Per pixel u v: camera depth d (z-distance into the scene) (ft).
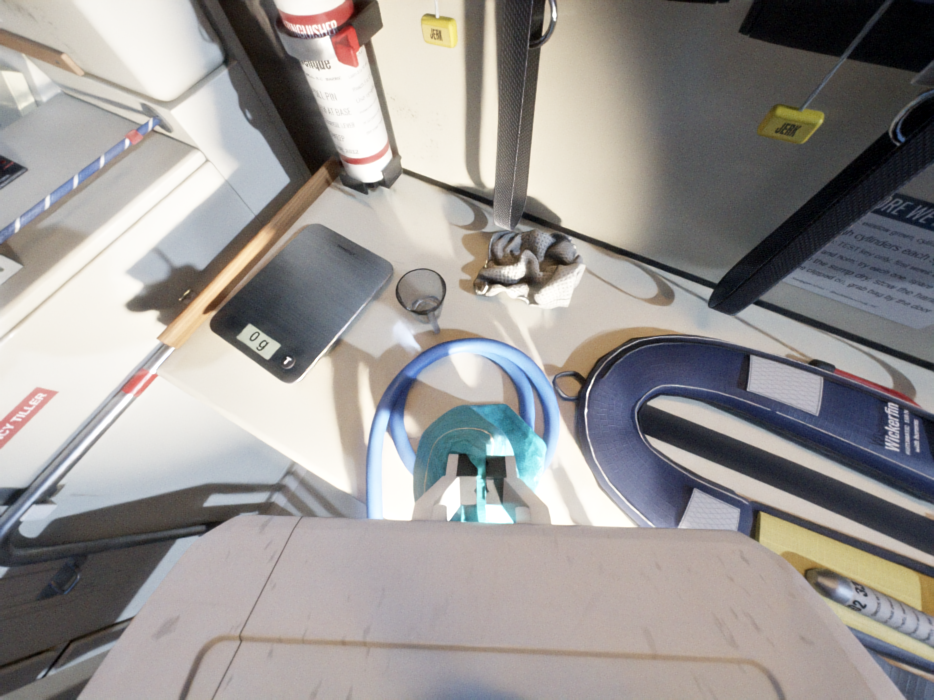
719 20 0.874
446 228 1.744
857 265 1.208
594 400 1.286
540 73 1.175
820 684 0.254
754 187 1.157
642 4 0.916
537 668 0.275
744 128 1.036
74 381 1.681
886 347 1.495
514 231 1.727
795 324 1.487
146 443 2.163
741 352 1.298
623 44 1.005
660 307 1.535
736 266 1.321
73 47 1.501
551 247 1.617
